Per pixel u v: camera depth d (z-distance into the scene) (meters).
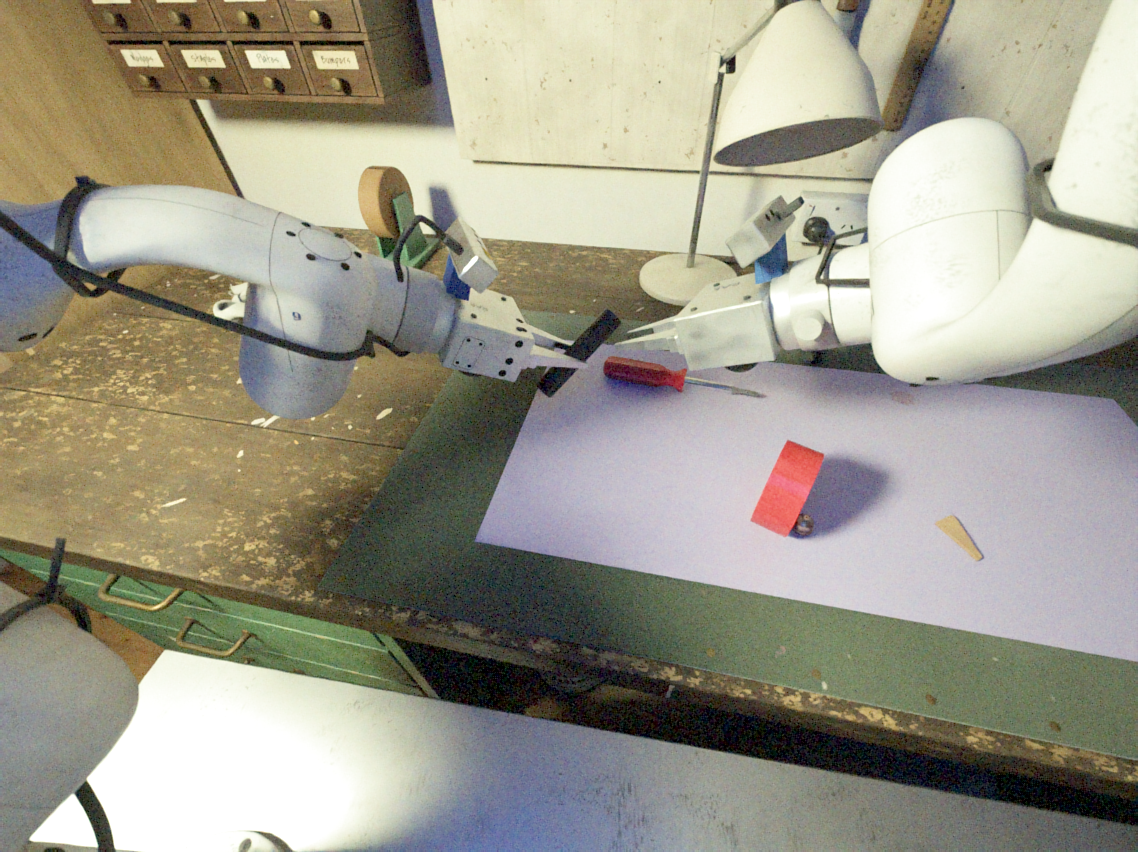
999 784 0.926
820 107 0.406
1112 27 0.140
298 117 0.909
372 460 0.550
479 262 0.384
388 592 0.431
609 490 0.507
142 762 0.380
